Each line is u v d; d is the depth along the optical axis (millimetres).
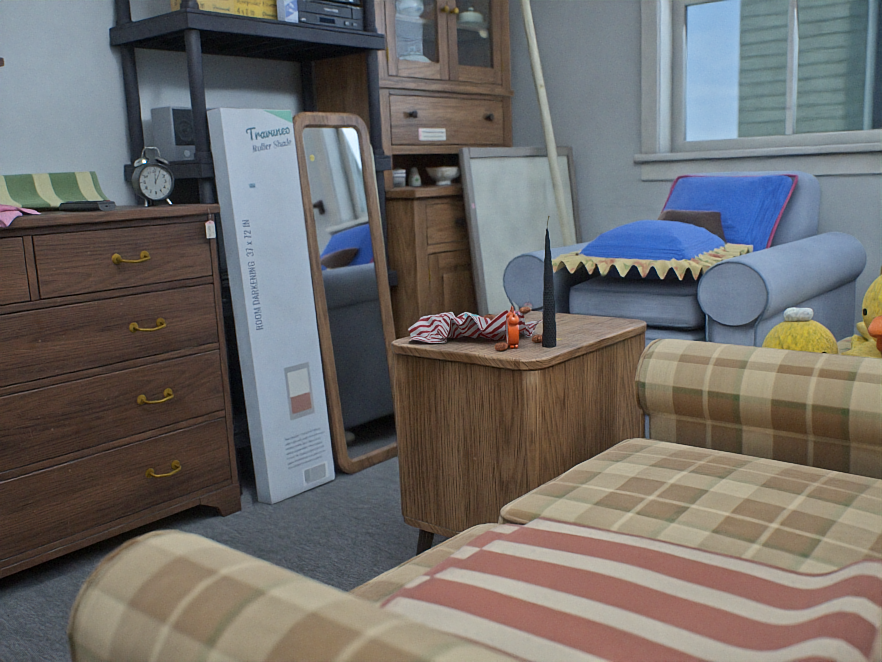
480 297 3056
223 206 2391
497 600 923
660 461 1443
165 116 2541
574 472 1433
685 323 2286
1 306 1910
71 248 2019
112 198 2604
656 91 3323
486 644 835
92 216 2032
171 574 777
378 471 2739
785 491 1282
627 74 3402
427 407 1781
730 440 1567
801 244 2467
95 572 821
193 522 2393
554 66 3601
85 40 2498
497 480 1695
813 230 2788
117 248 2107
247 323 2412
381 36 2844
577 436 1741
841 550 1108
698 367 1582
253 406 2460
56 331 2008
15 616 1909
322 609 692
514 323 1682
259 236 2436
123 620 759
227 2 2455
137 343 2171
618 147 3479
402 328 3066
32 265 1955
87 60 2508
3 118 2343
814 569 1066
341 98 3080
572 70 3551
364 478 2681
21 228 1929
